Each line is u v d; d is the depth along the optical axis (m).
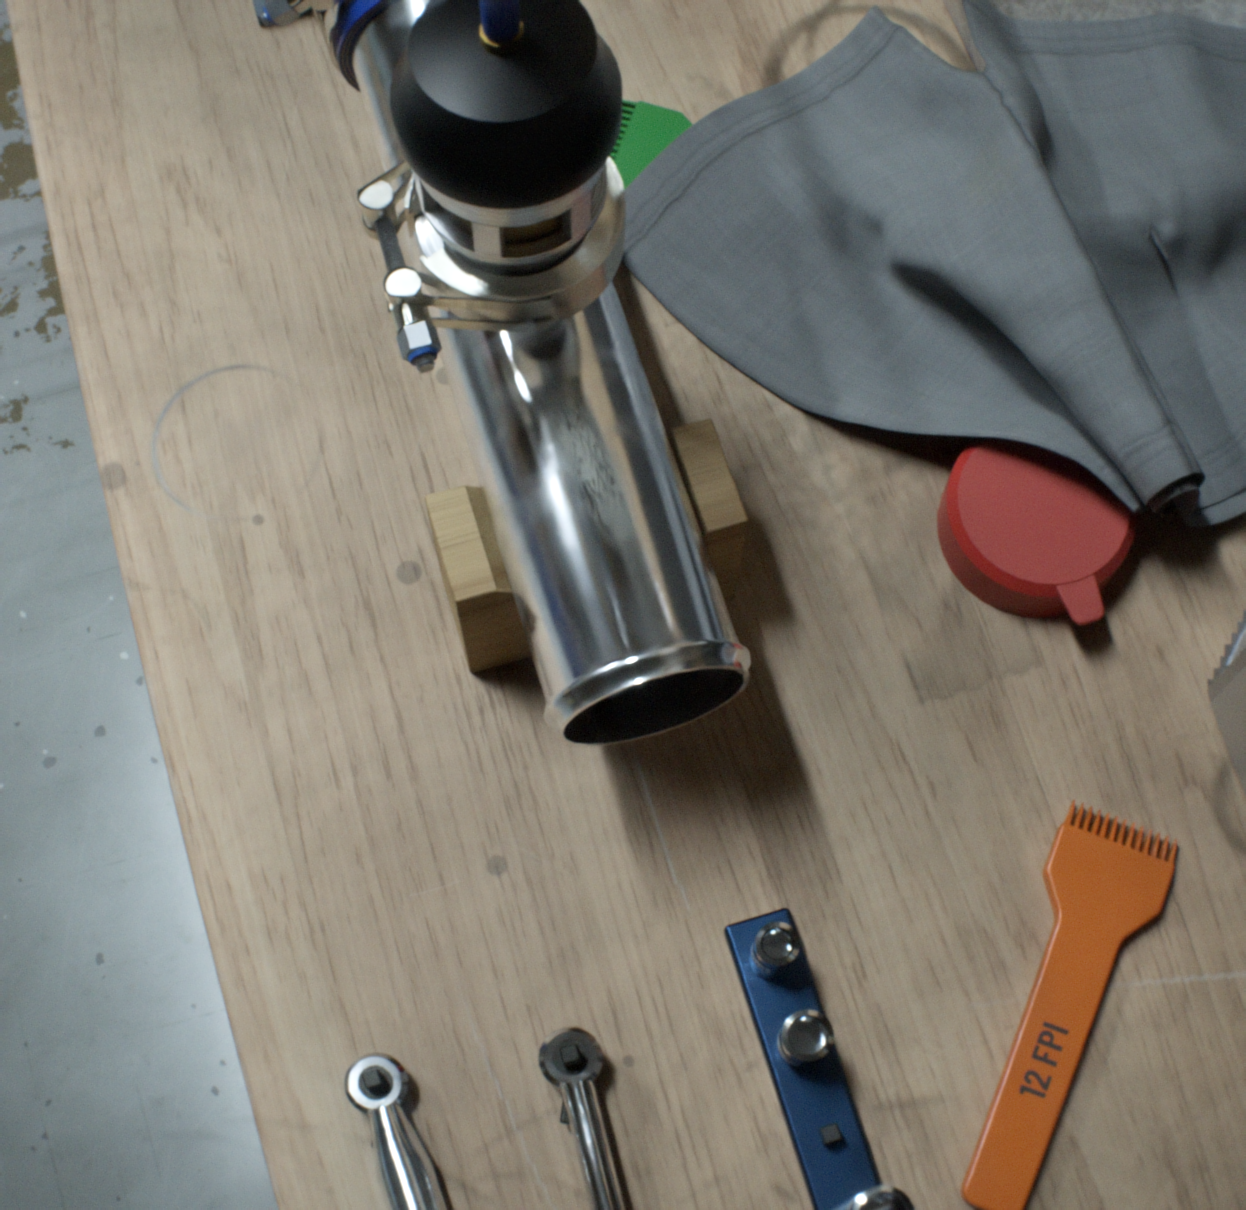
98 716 1.651
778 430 0.749
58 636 1.676
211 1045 1.554
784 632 0.720
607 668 0.595
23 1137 1.527
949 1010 0.672
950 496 0.713
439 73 0.527
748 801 0.699
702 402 0.753
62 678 1.663
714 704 0.645
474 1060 0.667
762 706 0.711
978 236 0.716
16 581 1.694
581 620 0.604
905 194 0.746
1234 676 0.680
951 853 0.691
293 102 0.803
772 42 0.812
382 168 0.791
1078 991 0.665
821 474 0.742
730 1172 0.653
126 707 1.654
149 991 1.570
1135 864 0.680
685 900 0.686
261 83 0.806
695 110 0.799
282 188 0.788
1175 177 0.747
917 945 0.680
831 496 0.739
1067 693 0.711
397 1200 0.634
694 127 0.784
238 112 0.801
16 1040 1.555
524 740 0.707
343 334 0.764
